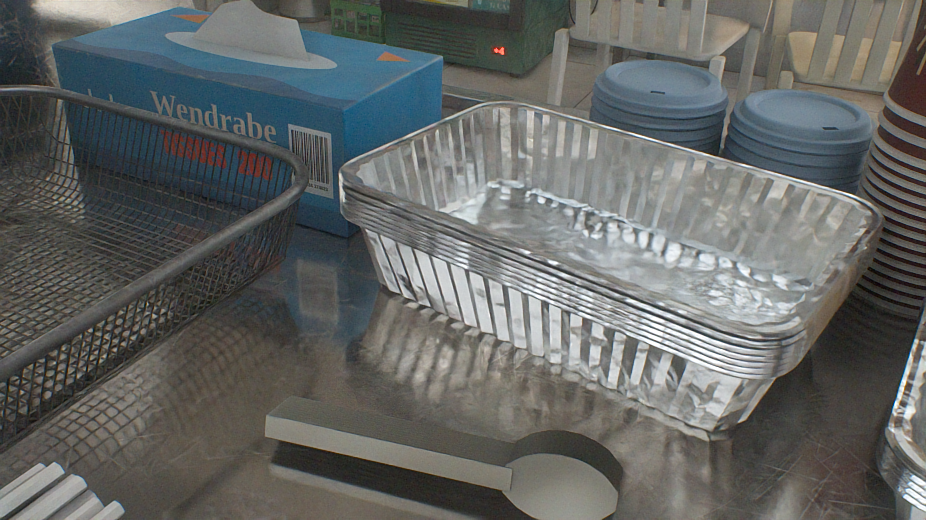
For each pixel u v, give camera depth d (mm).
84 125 619
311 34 639
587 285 387
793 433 406
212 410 406
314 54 598
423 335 464
